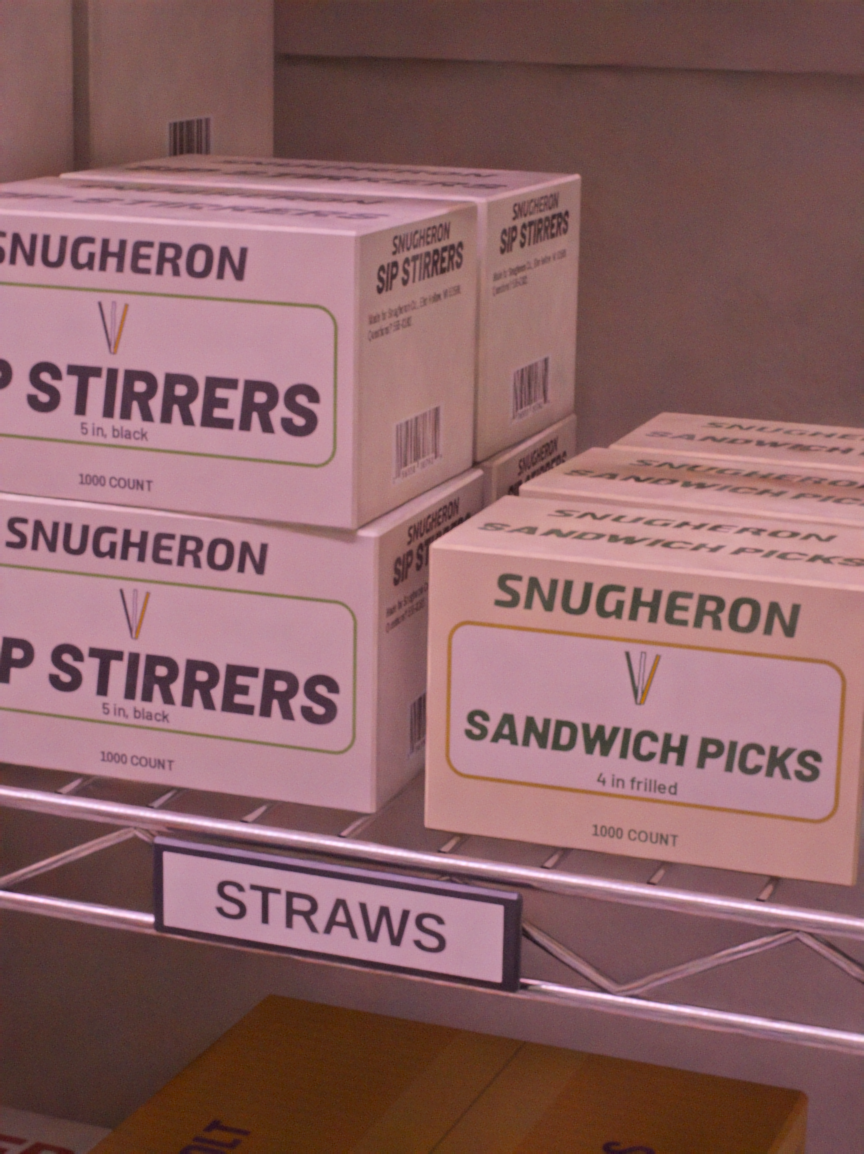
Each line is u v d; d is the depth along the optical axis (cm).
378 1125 80.1
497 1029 115.9
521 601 61.1
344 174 75.1
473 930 61.2
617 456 72.3
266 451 62.9
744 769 60.2
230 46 87.9
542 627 61.1
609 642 60.6
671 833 61.2
